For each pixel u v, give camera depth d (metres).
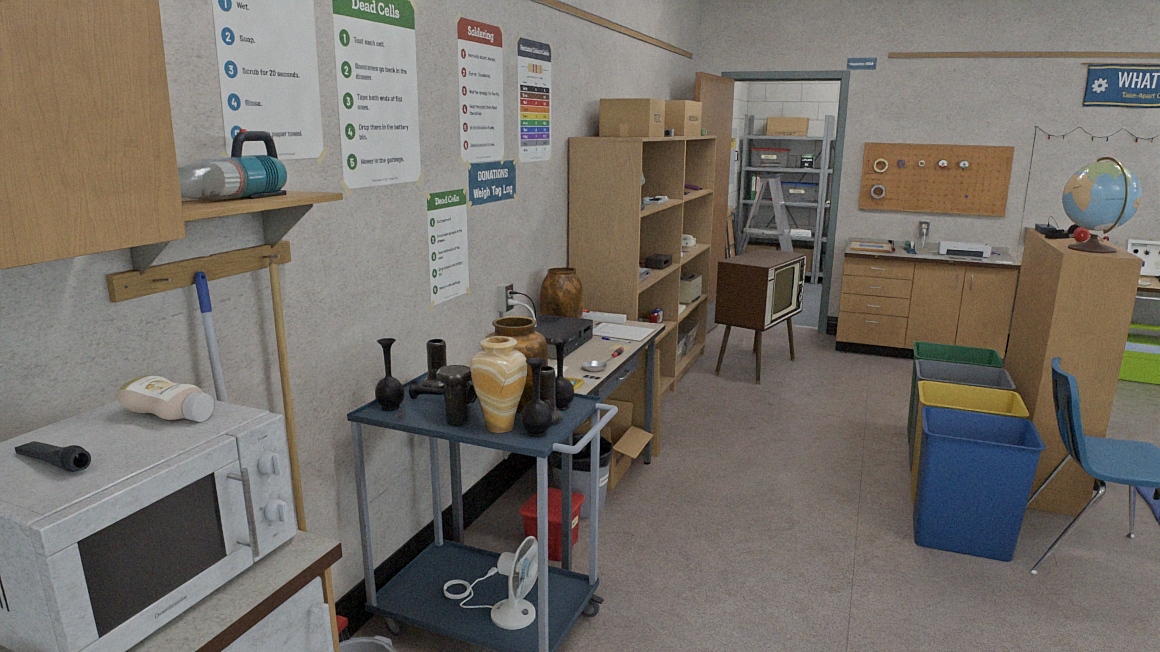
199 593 1.213
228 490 1.252
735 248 7.777
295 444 2.075
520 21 3.170
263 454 1.316
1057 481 3.267
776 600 2.699
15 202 1.081
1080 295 3.053
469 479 3.200
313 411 2.225
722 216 6.166
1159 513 3.260
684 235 5.275
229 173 1.686
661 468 3.762
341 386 2.335
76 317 1.504
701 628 2.547
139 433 1.259
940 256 5.334
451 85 2.729
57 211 1.143
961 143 5.496
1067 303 3.080
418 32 2.501
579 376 2.886
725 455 3.914
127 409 1.313
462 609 2.464
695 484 3.593
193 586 1.200
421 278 2.690
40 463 1.138
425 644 2.458
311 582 1.391
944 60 5.401
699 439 4.115
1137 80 4.945
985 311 5.217
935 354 4.141
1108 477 2.683
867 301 5.519
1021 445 3.051
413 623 2.392
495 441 2.081
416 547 2.832
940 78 5.442
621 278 3.849
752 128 8.525
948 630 2.519
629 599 2.707
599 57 4.066
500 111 3.093
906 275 5.366
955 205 5.592
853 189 5.879
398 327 2.590
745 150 8.194
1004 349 5.228
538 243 3.594
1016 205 5.454
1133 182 2.951
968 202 5.552
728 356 5.616
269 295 2.008
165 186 1.323
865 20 5.540
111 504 1.046
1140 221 5.161
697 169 5.316
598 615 2.616
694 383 5.019
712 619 2.594
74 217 1.171
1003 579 2.807
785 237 7.727
